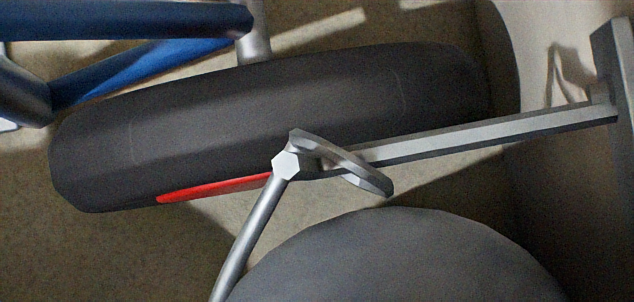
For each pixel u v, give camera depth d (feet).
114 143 2.224
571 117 1.615
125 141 2.213
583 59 1.895
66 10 1.965
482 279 1.460
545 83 2.209
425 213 1.532
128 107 2.229
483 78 2.398
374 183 1.607
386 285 1.432
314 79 2.173
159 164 2.198
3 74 2.235
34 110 2.555
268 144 2.166
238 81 2.180
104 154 2.240
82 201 2.352
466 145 1.617
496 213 2.803
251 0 2.469
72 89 2.652
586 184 2.035
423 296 1.418
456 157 2.807
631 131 1.566
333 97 2.172
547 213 2.418
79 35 2.013
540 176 2.420
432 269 1.452
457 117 2.306
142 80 2.814
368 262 1.462
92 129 2.257
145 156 2.199
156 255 2.800
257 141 2.162
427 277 1.441
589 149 1.968
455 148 1.618
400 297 1.415
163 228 2.802
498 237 1.529
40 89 2.569
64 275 2.799
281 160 1.488
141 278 2.799
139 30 2.135
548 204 2.391
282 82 2.170
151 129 2.192
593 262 2.088
